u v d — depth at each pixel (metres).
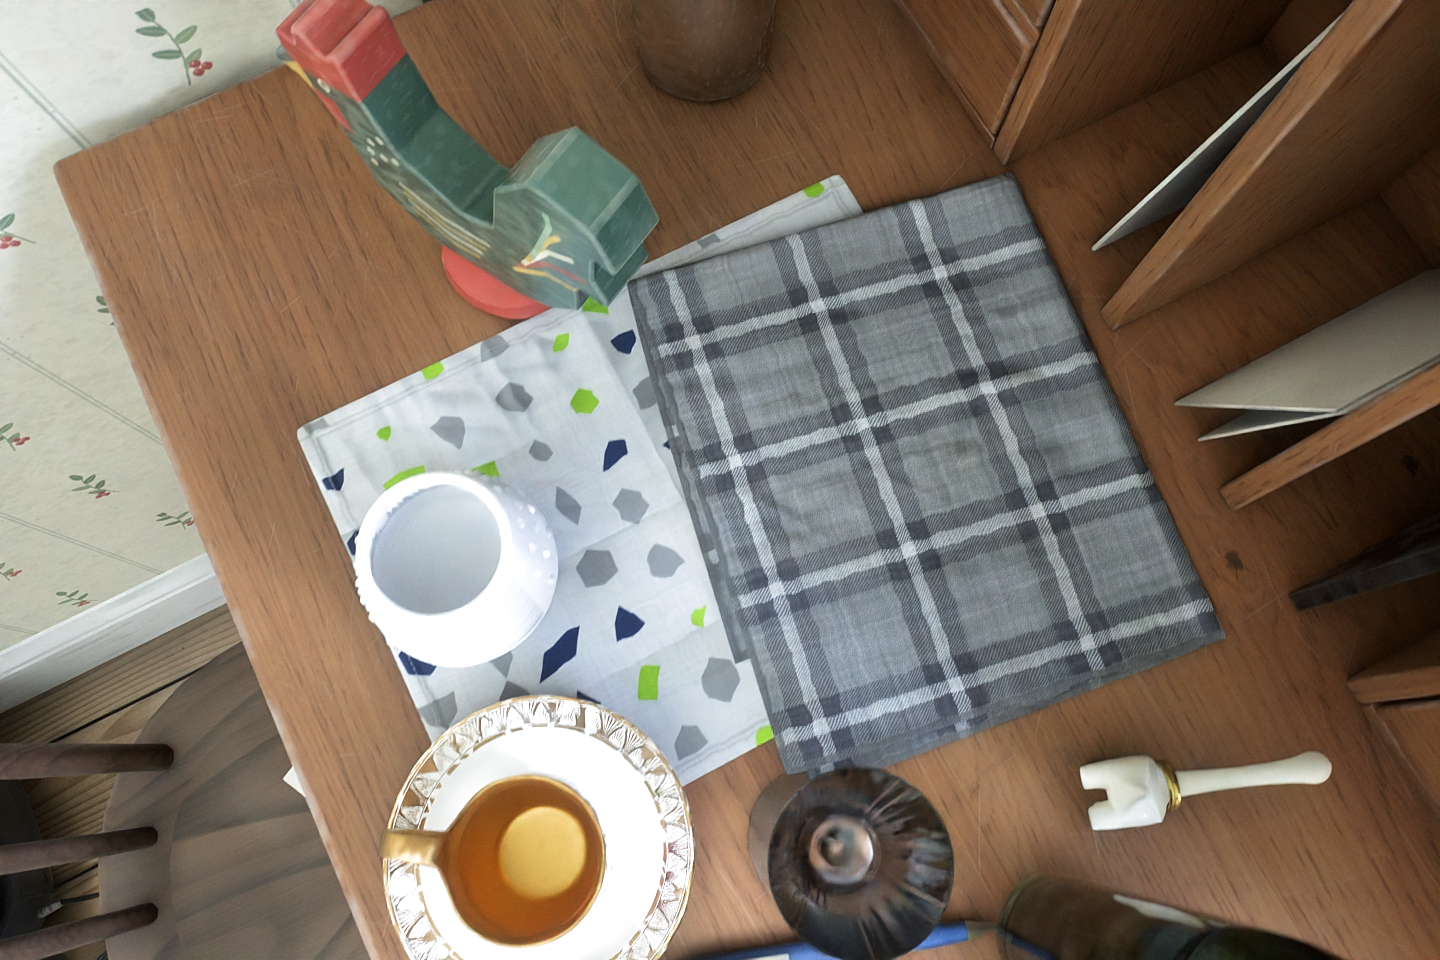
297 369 0.524
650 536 0.501
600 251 0.382
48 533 0.938
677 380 0.516
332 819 0.469
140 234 0.543
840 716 0.477
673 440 0.509
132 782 0.767
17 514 0.886
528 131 0.558
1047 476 0.504
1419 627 0.490
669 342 0.521
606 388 0.520
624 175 0.379
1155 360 0.524
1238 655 0.487
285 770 0.771
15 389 0.741
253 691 0.785
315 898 0.748
